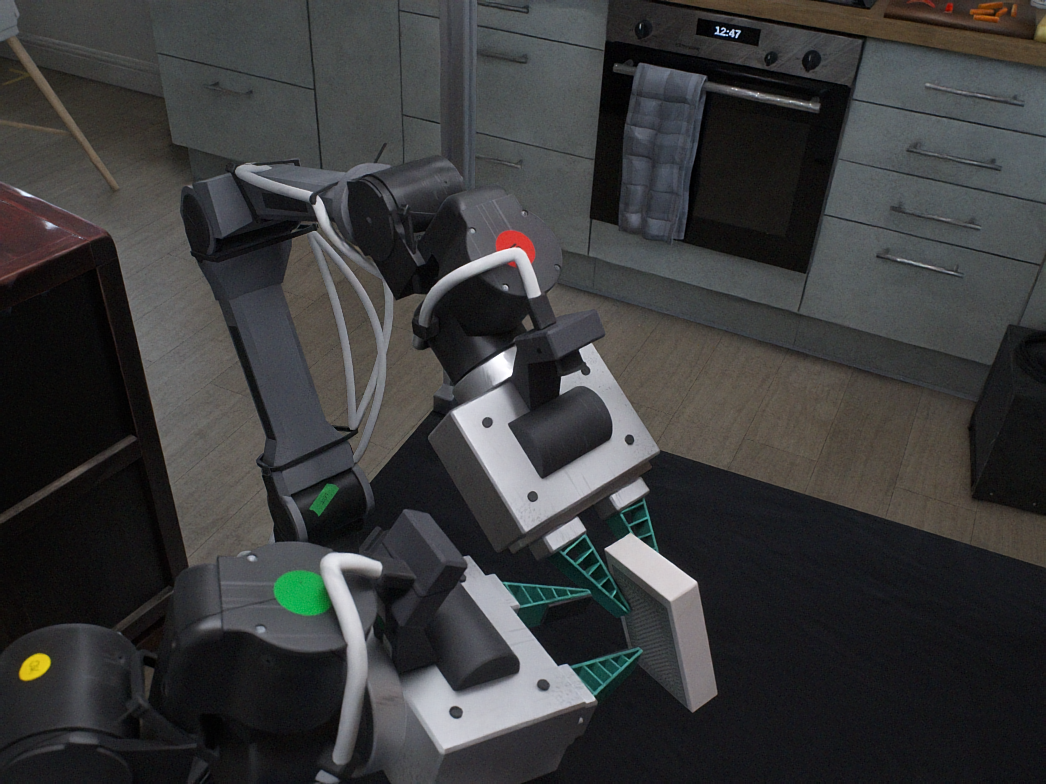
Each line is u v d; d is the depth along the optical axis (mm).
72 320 1432
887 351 2636
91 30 4036
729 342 2773
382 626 437
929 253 2382
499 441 570
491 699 449
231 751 411
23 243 1375
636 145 2467
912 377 2644
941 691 990
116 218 3203
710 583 1091
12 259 1340
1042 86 2090
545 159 2715
